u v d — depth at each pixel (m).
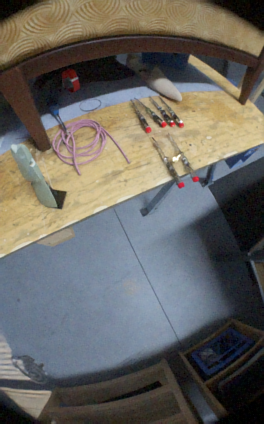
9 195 0.316
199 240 1.021
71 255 0.982
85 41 0.168
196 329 0.853
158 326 0.866
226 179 1.147
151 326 0.867
